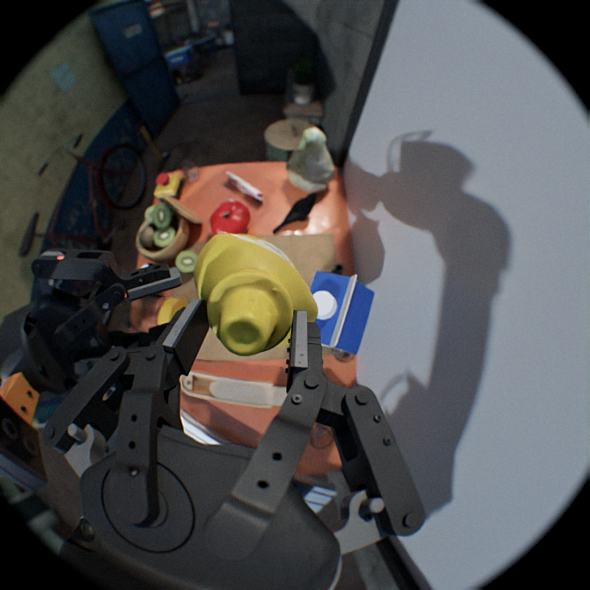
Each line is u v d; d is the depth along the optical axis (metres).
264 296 0.087
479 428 0.100
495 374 0.101
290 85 1.275
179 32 1.988
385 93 0.218
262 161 1.589
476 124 0.086
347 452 0.062
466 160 0.118
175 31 1.876
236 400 0.408
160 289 0.115
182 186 0.520
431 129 0.152
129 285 0.104
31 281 0.597
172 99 1.602
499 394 0.091
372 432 0.053
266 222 0.512
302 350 0.082
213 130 1.684
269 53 1.222
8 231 0.326
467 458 0.098
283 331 0.095
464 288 0.151
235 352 0.074
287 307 0.092
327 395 0.070
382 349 0.330
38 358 0.056
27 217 0.472
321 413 0.067
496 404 0.090
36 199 0.511
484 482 0.063
